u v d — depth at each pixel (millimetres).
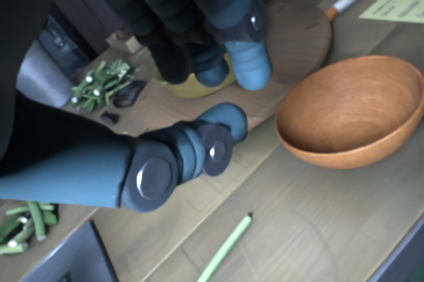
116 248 383
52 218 495
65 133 81
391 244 231
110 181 91
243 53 126
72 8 2392
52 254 445
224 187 360
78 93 835
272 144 368
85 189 87
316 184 300
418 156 267
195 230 342
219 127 129
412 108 267
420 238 236
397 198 252
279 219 294
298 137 314
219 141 129
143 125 488
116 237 397
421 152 268
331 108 330
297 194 303
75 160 82
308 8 474
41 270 432
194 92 443
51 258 439
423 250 245
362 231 248
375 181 271
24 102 77
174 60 157
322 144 313
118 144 94
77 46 2445
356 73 315
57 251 444
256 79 133
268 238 287
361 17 451
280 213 298
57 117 81
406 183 256
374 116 306
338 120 325
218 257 292
